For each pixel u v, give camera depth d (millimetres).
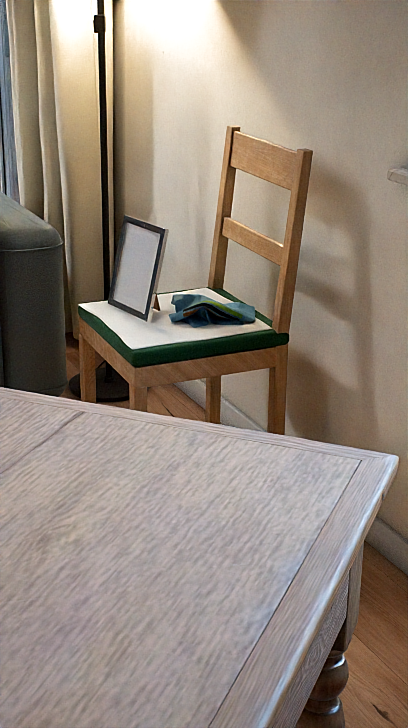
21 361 3081
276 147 2534
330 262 2550
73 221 3569
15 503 1132
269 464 1224
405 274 2290
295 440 1284
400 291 2315
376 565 2473
